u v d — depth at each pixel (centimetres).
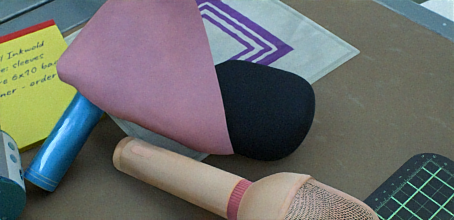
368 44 62.5
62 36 65.6
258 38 63.9
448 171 48.7
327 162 50.2
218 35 64.6
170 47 47.7
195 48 48.0
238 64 51.4
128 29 46.9
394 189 47.4
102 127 54.4
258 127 45.4
